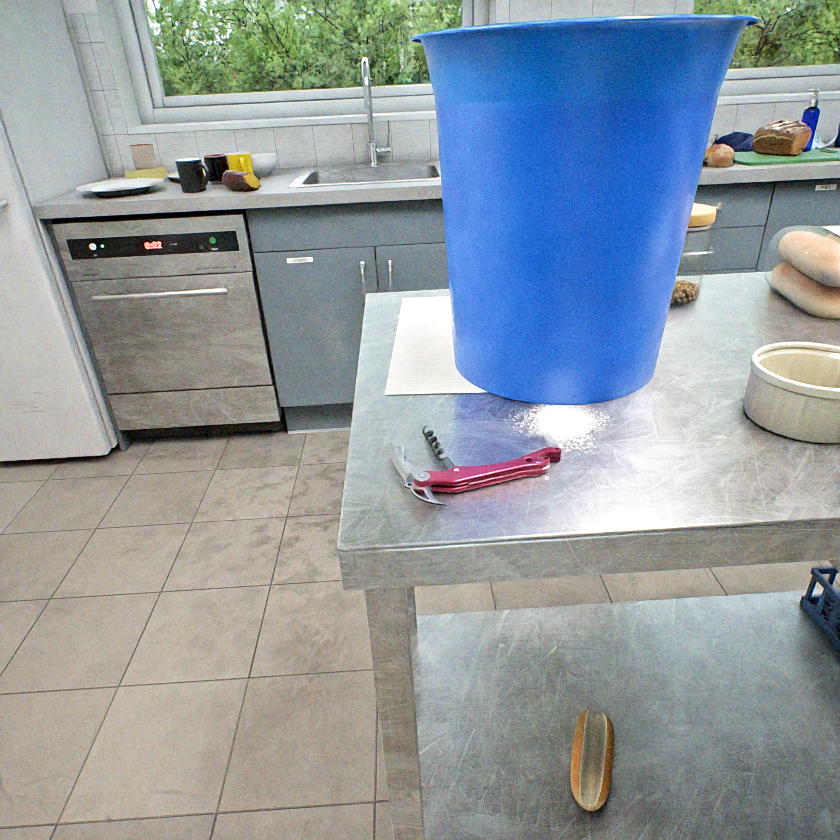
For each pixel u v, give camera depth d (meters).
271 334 2.149
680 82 0.489
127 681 1.434
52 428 2.184
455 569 0.472
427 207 1.966
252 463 2.238
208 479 2.159
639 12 2.224
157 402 2.240
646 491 0.501
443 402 0.653
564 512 0.482
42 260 1.913
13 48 1.828
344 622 1.562
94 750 1.287
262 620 1.580
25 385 2.100
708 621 1.264
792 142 2.012
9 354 2.044
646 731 1.061
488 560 0.469
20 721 1.354
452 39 0.509
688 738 1.046
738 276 0.993
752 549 0.475
